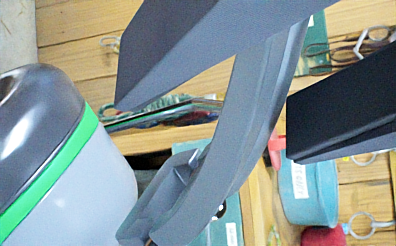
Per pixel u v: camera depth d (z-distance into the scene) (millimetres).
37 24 2415
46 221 168
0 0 2245
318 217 1714
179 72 96
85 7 2351
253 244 1563
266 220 1593
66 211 173
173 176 165
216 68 2166
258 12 79
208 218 134
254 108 114
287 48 118
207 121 2022
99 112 1919
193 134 1658
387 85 111
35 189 167
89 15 2342
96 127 196
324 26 2033
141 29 104
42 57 2395
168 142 1679
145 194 161
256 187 1572
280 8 77
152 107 1853
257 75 109
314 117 124
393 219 1939
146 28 102
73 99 188
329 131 119
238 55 109
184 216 137
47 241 168
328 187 1886
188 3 86
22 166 166
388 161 1957
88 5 2347
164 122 1974
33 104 175
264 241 1557
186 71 95
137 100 106
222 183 127
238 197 1588
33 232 166
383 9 1996
